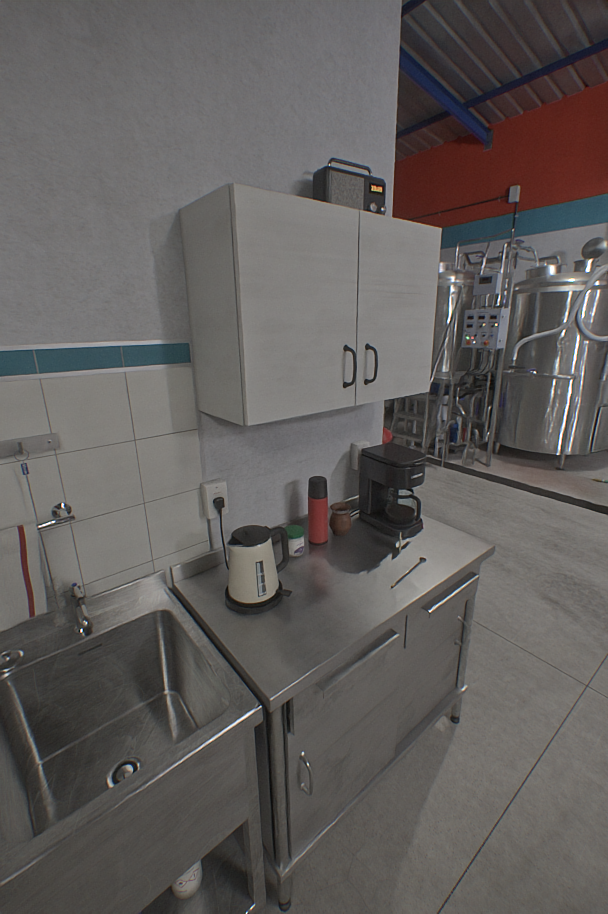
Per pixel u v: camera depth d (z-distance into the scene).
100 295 1.038
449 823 1.452
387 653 1.238
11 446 0.978
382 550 1.520
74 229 0.973
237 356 1.022
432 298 1.420
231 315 1.005
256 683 0.967
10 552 0.968
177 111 1.055
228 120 1.140
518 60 4.648
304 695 1.022
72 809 0.986
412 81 5.164
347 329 1.200
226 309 1.017
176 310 1.167
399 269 1.282
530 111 5.468
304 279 1.064
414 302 1.364
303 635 1.113
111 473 1.155
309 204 1.023
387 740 1.416
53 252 0.957
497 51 4.564
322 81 1.295
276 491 1.558
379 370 1.329
